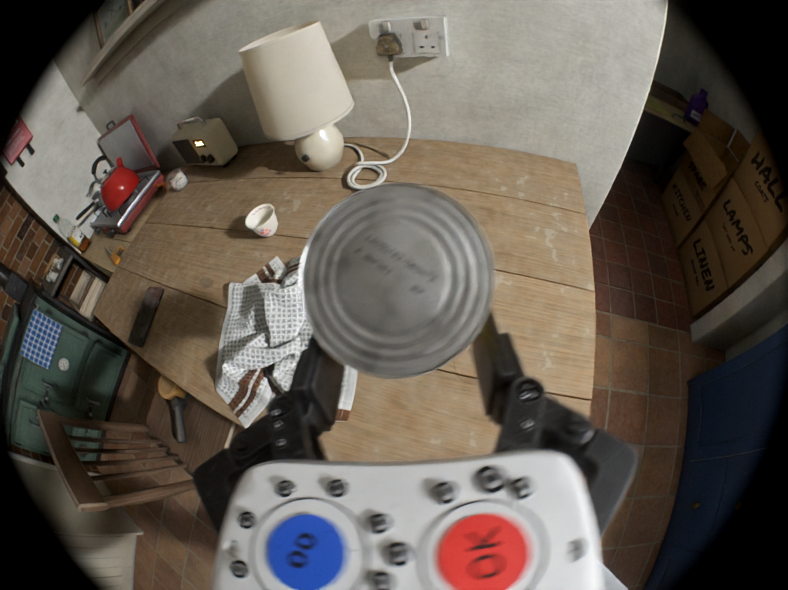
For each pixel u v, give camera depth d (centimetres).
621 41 25.7
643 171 148.7
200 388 42.1
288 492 6.1
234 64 53.4
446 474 6.3
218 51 49.3
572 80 38.5
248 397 39.8
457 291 10.4
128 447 110.3
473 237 10.4
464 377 37.4
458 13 35.0
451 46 42.0
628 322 105.3
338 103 47.6
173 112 70.9
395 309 10.7
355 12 39.0
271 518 5.5
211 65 53.5
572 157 54.2
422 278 10.6
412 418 35.9
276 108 43.6
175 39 43.6
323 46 38.5
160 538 83.1
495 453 6.9
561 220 46.9
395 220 11.0
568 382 34.2
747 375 43.4
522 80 43.5
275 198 61.8
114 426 56.2
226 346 45.0
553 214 47.8
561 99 43.4
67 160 69.7
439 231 10.6
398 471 6.5
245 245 56.1
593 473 6.5
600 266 121.0
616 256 121.9
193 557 79.2
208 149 67.3
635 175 147.4
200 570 75.6
